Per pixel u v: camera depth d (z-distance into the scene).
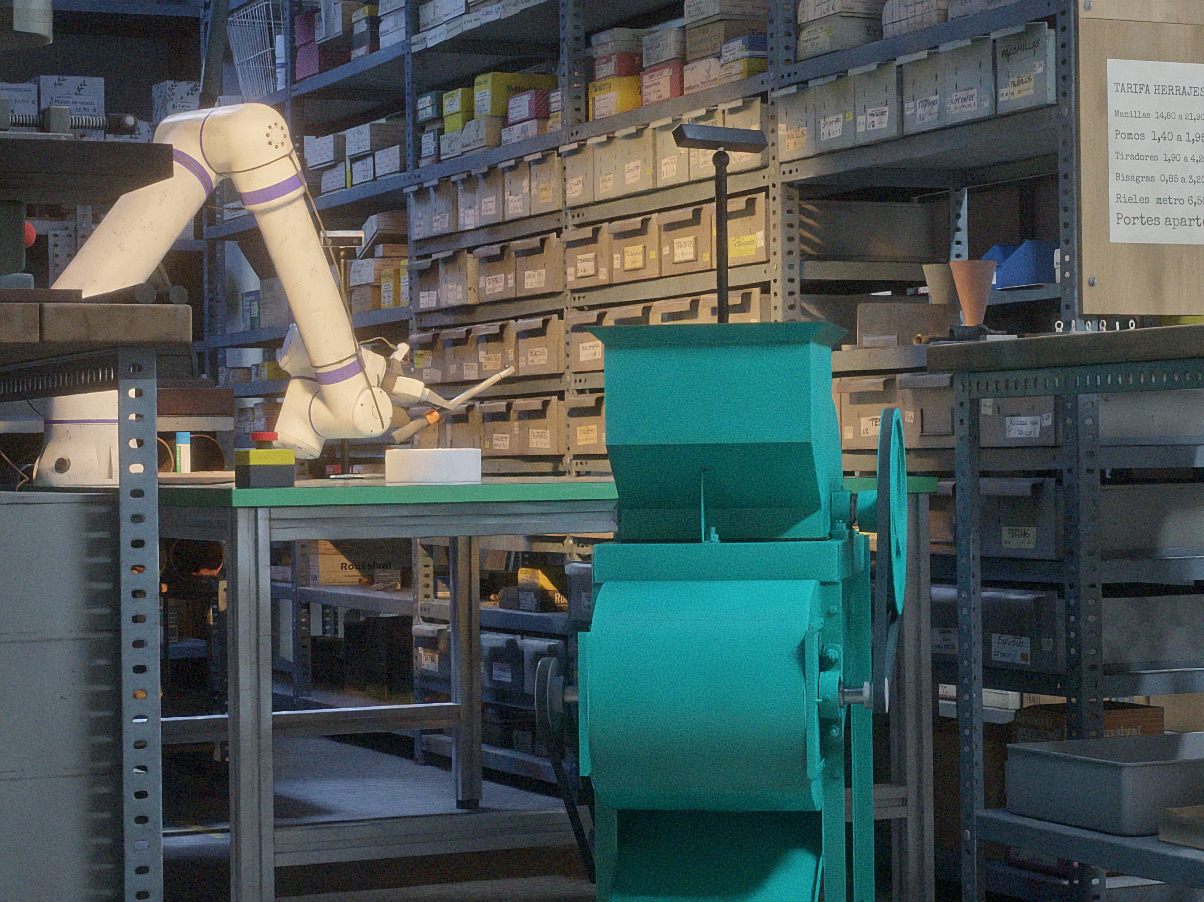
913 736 4.431
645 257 5.684
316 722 5.900
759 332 3.548
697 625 3.475
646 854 3.651
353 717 5.924
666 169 5.581
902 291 5.448
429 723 5.999
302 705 7.737
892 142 4.815
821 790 3.576
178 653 9.050
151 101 9.562
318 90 7.806
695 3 5.591
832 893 3.591
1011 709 7.110
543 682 3.577
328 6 6.903
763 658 3.436
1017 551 4.448
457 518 4.111
